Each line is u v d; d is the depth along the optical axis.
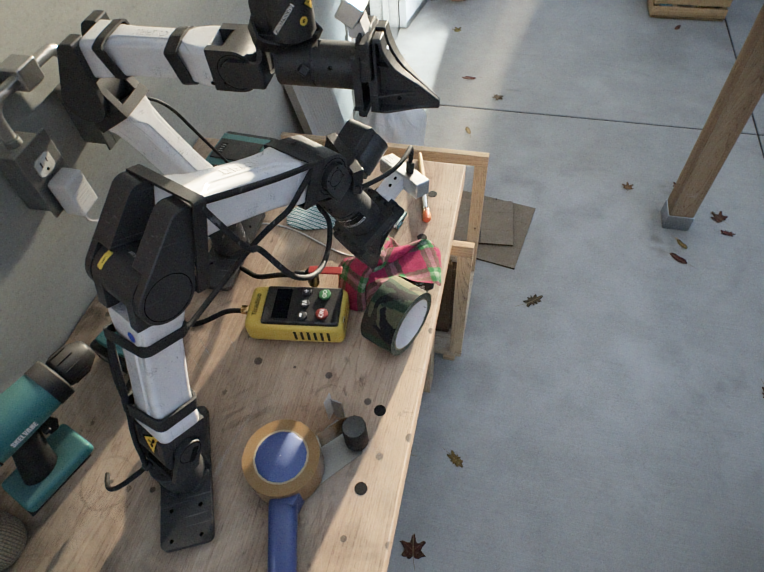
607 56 2.972
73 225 0.949
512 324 1.982
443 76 2.936
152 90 1.099
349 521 0.752
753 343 1.884
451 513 1.604
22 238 0.843
